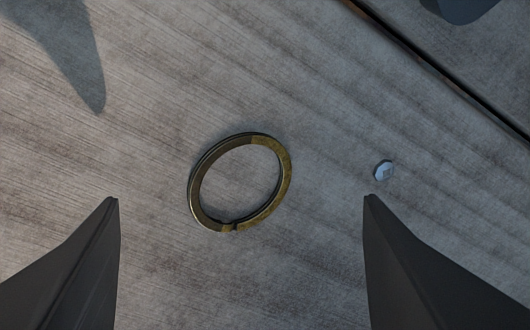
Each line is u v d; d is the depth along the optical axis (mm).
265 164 231
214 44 204
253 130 223
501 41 249
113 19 188
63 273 154
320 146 237
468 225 288
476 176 276
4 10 176
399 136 250
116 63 194
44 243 211
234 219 237
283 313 268
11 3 176
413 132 252
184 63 203
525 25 250
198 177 220
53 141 197
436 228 281
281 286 261
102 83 195
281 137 229
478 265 303
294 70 219
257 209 239
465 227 288
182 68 203
